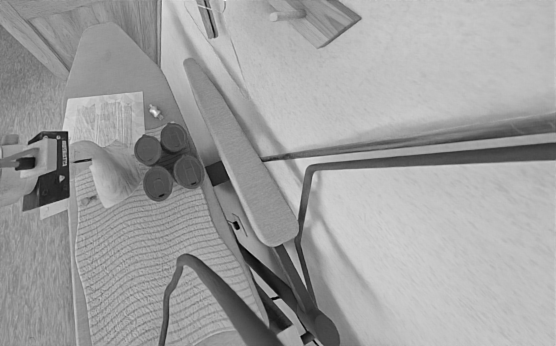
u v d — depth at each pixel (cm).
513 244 17.3
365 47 23.5
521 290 17.6
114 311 36.6
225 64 57.8
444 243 21.8
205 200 45.8
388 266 28.6
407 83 20.9
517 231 16.9
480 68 16.3
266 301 46.2
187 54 89.1
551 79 13.7
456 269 21.5
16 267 106.3
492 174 17.3
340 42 26.0
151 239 42.2
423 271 24.5
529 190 15.8
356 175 29.3
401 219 25.2
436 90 19.0
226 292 10.3
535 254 16.4
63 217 118.0
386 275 29.3
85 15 103.5
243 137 43.7
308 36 28.3
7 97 164.6
